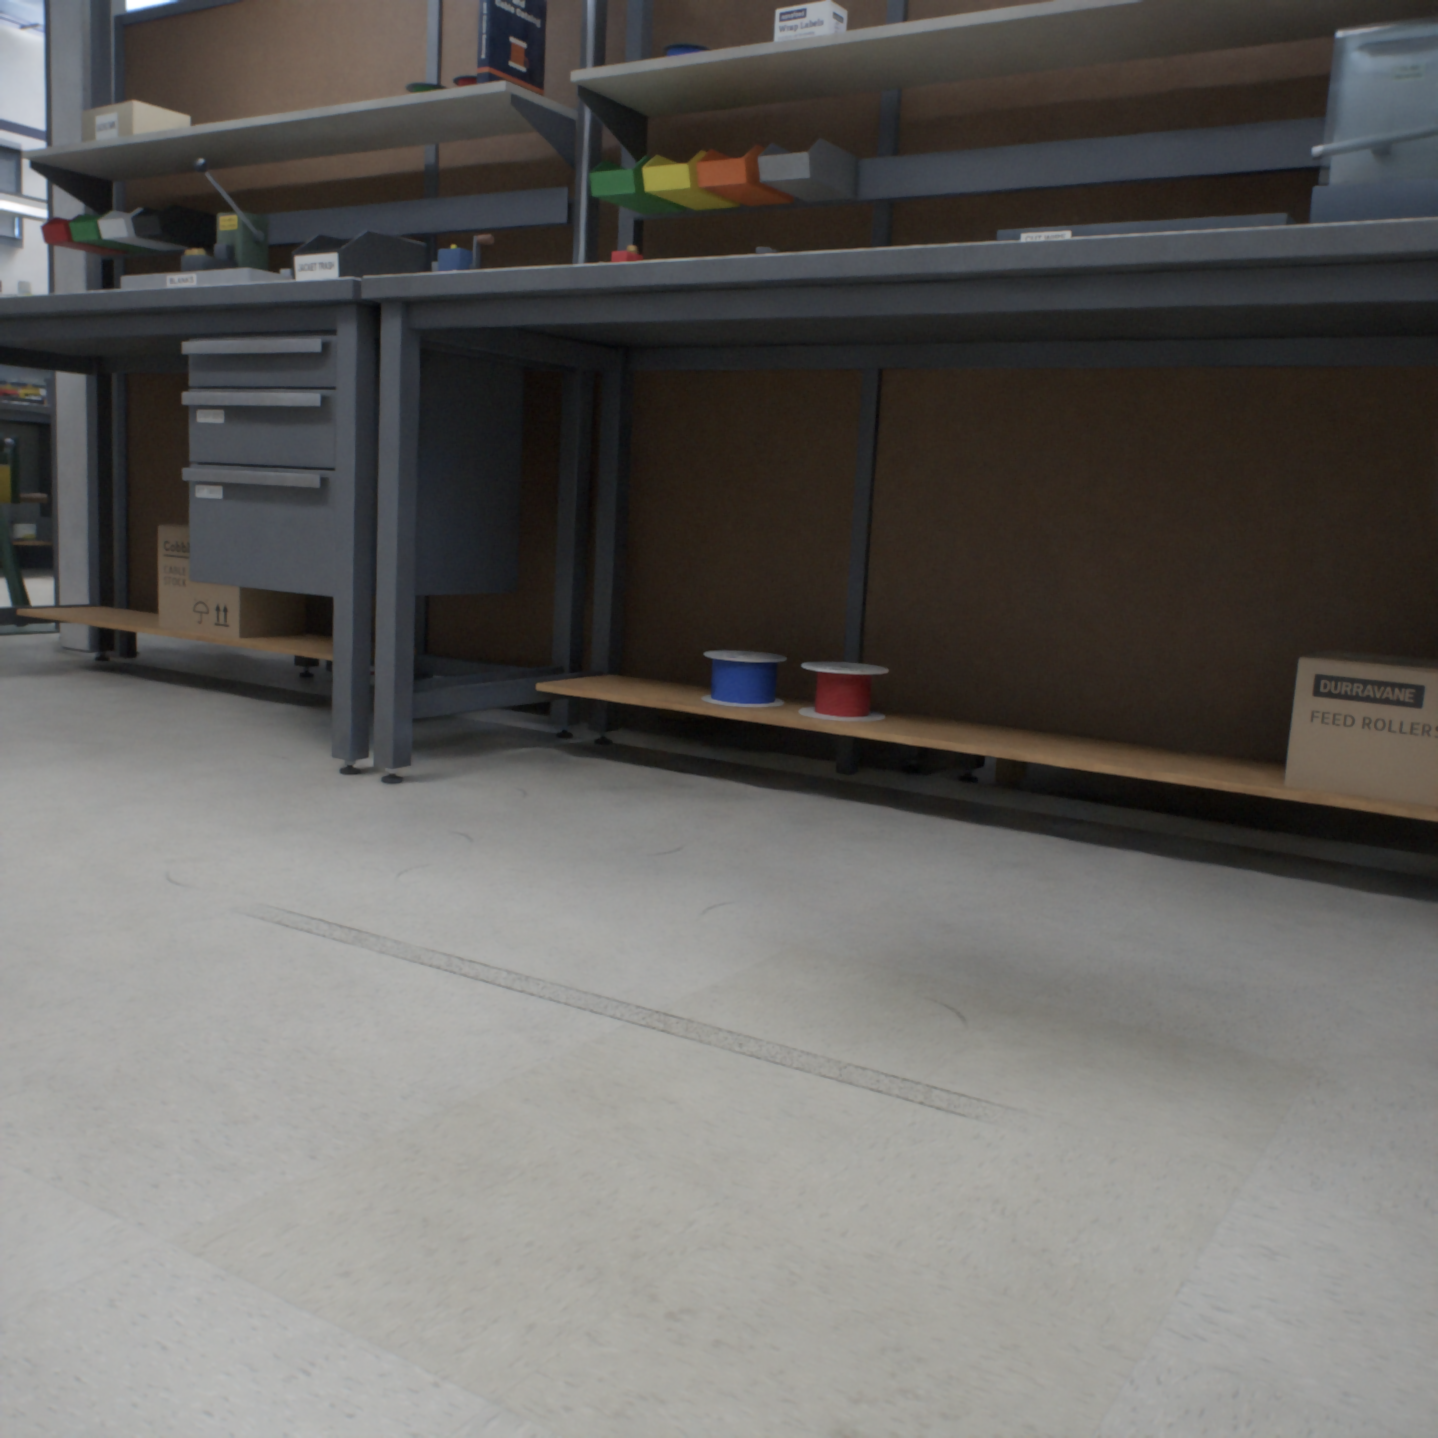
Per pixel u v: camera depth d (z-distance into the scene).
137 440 4.092
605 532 3.084
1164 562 2.573
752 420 3.001
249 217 3.274
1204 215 2.478
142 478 4.097
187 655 4.352
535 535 3.345
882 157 2.652
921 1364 0.907
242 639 3.416
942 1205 1.119
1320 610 2.441
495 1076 1.320
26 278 7.656
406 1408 0.835
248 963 1.593
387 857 2.087
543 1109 1.255
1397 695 2.079
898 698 2.884
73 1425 0.804
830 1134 1.236
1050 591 2.692
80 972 1.535
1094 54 2.438
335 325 2.578
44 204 7.295
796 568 2.980
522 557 3.372
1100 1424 0.856
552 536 3.318
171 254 3.787
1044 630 2.706
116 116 3.580
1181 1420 0.864
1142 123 2.518
